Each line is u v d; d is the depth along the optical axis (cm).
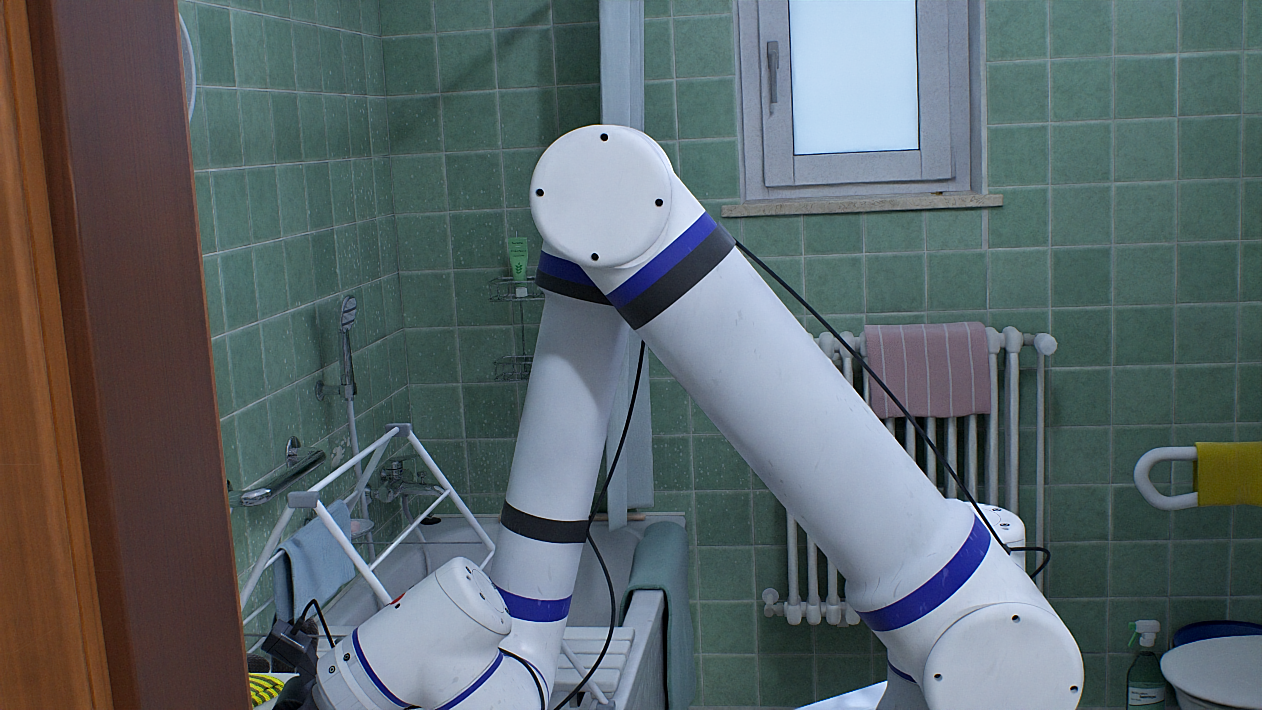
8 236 53.9
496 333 350.1
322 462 271.1
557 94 336.8
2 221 53.8
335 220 305.3
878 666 351.8
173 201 64.6
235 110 253.5
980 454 338.0
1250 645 269.2
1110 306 327.2
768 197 357.2
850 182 351.2
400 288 351.8
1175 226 321.5
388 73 341.7
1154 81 316.1
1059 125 321.0
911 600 127.8
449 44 338.2
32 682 57.5
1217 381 326.5
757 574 351.9
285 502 272.5
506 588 148.3
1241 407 326.8
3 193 53.6
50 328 56.0
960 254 329.8
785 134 351.3
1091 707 345.9
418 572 331.3
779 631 353.9
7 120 53.3
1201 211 319.9
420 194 346.2
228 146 250.1
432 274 349.6
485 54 337.4
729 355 125.7
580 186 122.2
